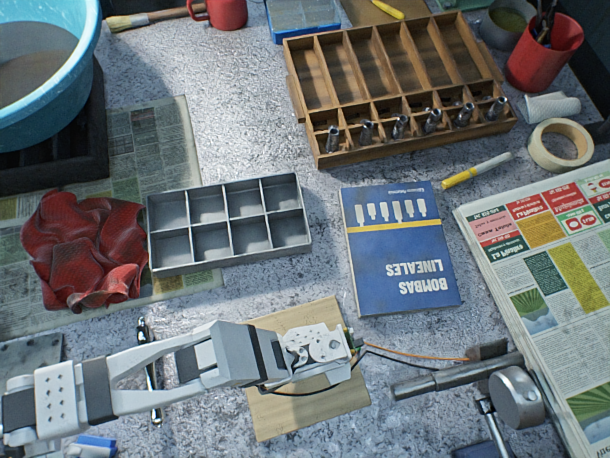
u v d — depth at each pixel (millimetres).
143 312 639
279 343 479
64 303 627
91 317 635
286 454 566
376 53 838
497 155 756
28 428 338
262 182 707
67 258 630
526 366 612
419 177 737
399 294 636
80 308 628
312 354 535
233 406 589
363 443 572
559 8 2035
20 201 709
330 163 731
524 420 405
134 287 636
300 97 758
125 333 627
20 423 335
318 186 728
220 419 582
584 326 601
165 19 880
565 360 582
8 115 554
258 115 786
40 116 618
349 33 832
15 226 692
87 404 346
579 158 727
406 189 707
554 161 724
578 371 577
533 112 771
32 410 340
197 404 589
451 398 596
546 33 721
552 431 580
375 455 567
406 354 615
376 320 638
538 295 618
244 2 839
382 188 707
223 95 803
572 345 590
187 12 873
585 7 1895
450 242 689
